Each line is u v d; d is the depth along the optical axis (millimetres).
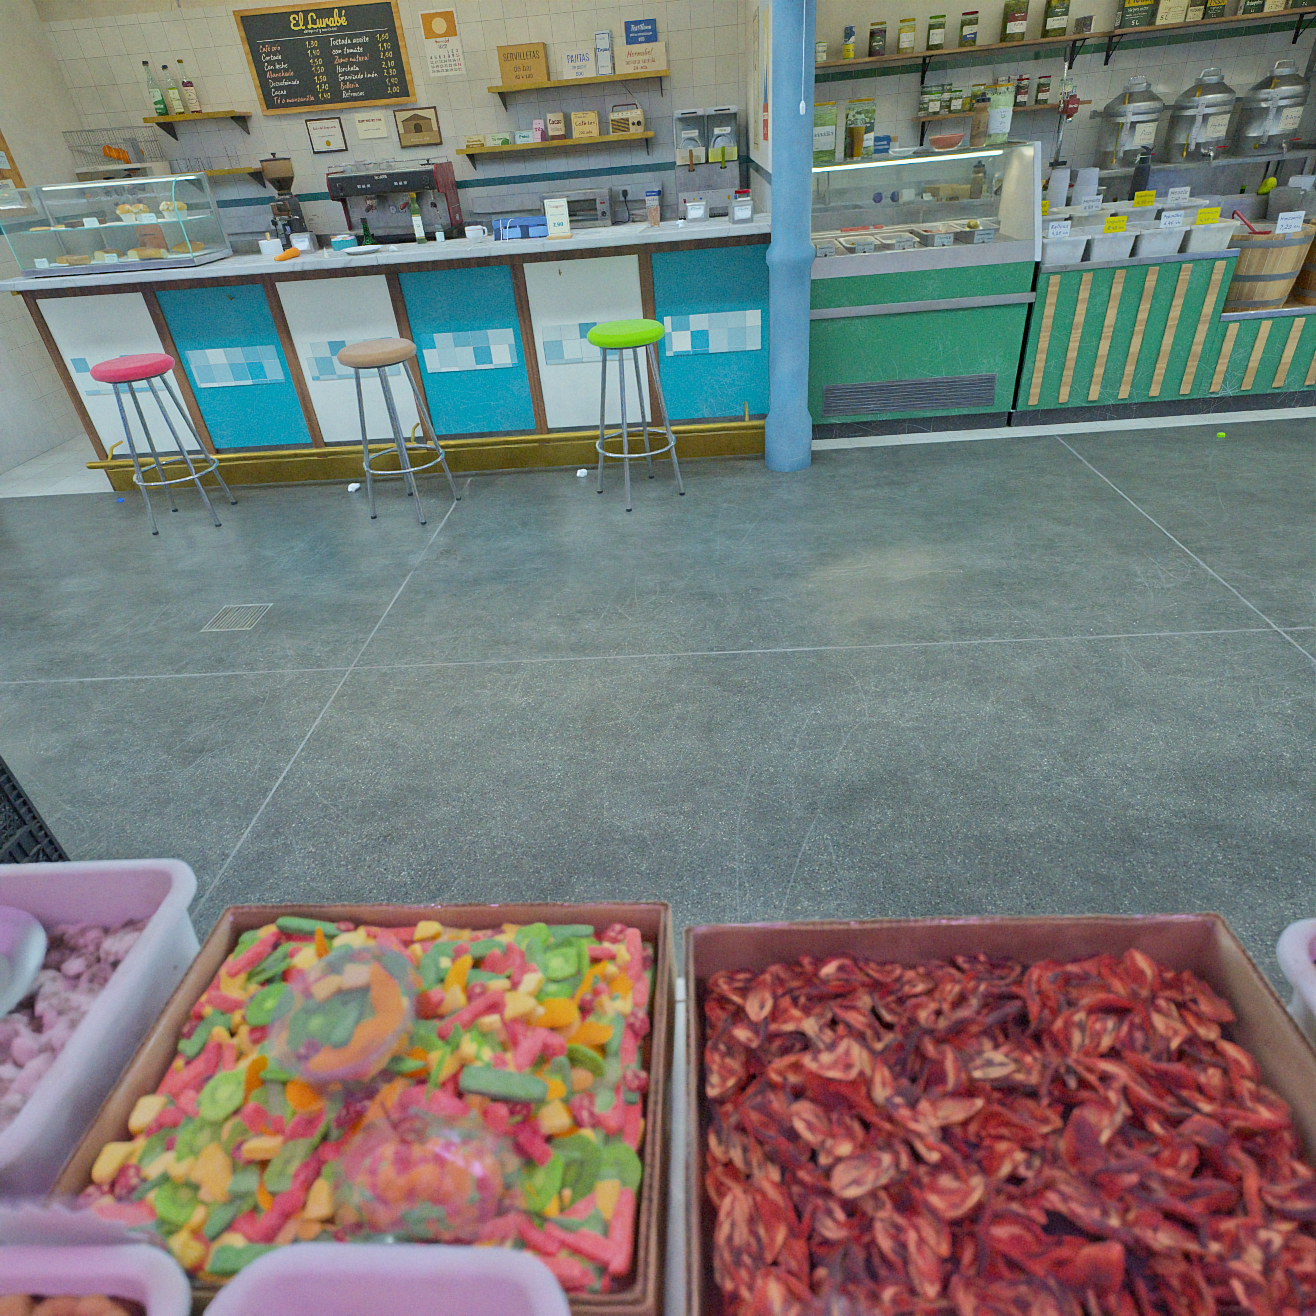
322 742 2477
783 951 720
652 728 2406
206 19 5431
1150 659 2498
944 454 4061
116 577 3603
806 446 3993
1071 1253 504
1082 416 4263
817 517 3557
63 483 4756
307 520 3994
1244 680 2378
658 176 5787
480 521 3817
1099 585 2888
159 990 750
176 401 3905
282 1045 629
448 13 5348
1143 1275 514
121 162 5900
